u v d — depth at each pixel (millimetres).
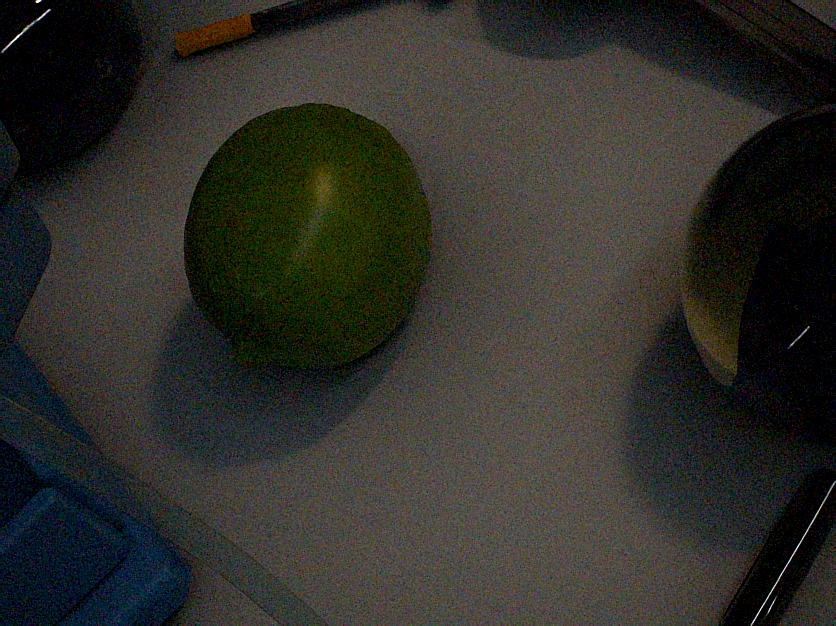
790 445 394
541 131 465
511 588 404
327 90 503
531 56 479
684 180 440
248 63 521
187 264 427
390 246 416
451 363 441
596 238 442
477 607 405
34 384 468
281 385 458
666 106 454
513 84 477
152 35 544
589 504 407
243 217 412
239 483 448
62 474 402
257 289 411
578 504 408
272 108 508
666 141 448
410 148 480
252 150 419
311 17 520
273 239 409
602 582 396
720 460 399
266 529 438
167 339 481
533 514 411
